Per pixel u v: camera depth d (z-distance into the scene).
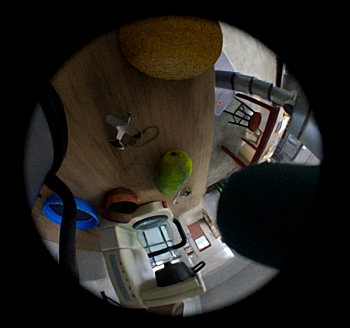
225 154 2.084
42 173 0.057
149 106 0.139
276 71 0.921
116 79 0.092
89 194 0.195
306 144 0.217
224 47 0.605
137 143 0.173
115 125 0.127
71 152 0.121
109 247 0.212
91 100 0.094
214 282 1.357
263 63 0.787
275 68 0.862
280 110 0.568
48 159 0.068
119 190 0.213
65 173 0.134
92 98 0.093
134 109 0.133
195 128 0.201
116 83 0.096
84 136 0.120
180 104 0.155
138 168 0.210
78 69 0.056
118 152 0.167
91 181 0.177
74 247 0.058
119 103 0.117
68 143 0.110
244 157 2.133
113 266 0.171
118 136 0.137
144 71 0.082
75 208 0.094
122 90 0.107
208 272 1.594
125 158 0.181
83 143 0.125
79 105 0.089
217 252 4.597
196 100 0.159
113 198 0.200
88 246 0.265
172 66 0.072
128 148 0.171
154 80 0.114
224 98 0.841
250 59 0.739
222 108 0.920
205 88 0.147
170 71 0.079
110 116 0.119
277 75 1.005
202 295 1.073
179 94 0.142
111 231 0.247
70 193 0.098
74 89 0.071
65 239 0.054
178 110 0.161
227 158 2.240
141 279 0.180
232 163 2.553
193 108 0.168
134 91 0.115
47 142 0.061
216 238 5.128
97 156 0.152
